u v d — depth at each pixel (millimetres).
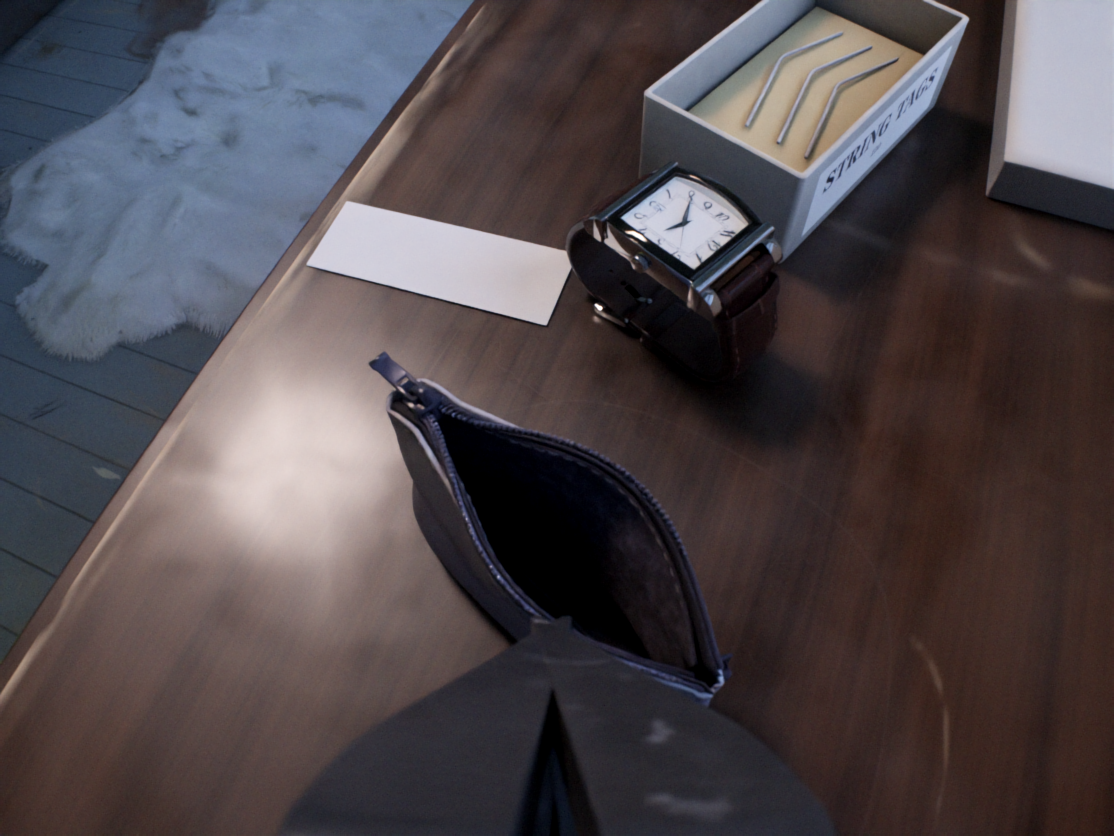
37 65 1599
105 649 221
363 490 243
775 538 230
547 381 260
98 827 197
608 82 334
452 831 67
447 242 291
